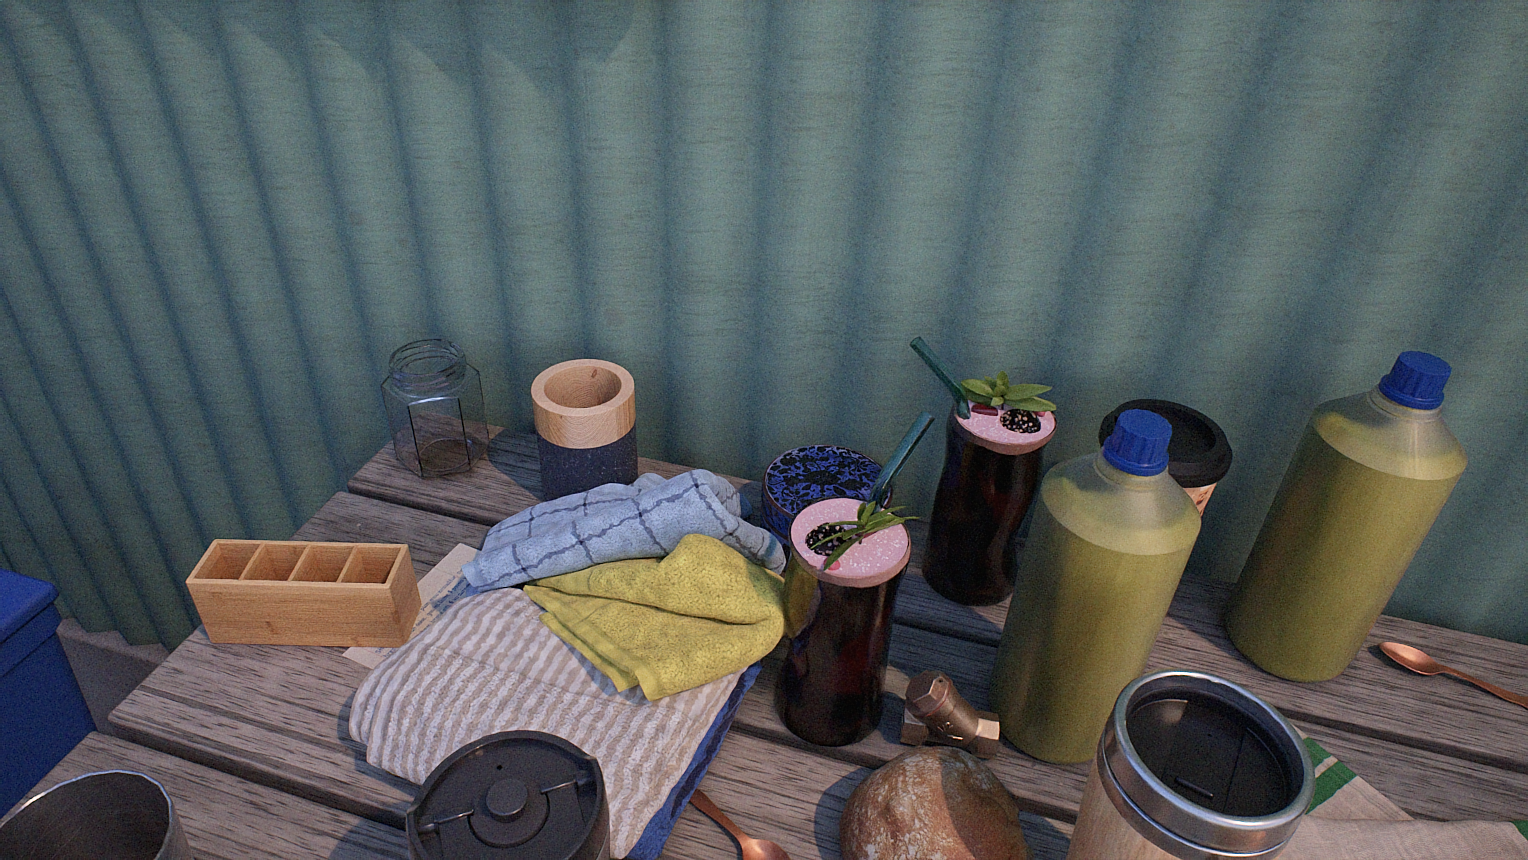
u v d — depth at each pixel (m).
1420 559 0.721
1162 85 0.585
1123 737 0.416
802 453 0.766
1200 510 0.632
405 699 0.560
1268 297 0.648
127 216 0.924
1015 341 0.718
